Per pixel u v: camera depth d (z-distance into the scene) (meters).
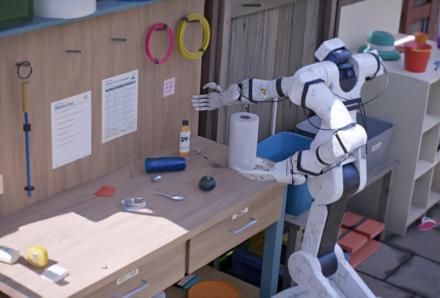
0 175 2.997
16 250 2.766
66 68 3.122
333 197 3.180
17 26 2.679
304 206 3.949
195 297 3.851
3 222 3.026
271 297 3.632
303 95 2.933
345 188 3.201
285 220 3.893
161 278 3.039
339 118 2.856
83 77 3.212
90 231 3.007
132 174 3.452
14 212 3.107
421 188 5.070
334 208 3.288
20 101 2.978
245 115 3.581
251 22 4.117
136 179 3.451
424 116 4.607
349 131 2.853
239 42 4.081
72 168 3.308
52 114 3.128
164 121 3.713
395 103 4.693
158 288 3.041
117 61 3.346
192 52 3.735
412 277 4.465
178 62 3.673
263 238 4.425
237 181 3.488
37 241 2.912
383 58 4.843
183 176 3.506
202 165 3.624
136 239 2.973
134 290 2.862
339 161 3.162
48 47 3.015
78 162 3.327
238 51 4.097
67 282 2.672
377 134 4.650
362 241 4.510
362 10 5.003
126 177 3.464
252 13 4.102
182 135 3.665
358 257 4.587
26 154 3.013
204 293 3.888
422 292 4.322
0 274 2.687
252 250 4.313
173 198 3.293
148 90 3.560
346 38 4.932
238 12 3.885
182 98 3.773
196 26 3.704
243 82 3.579
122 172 3.508
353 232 4.597
